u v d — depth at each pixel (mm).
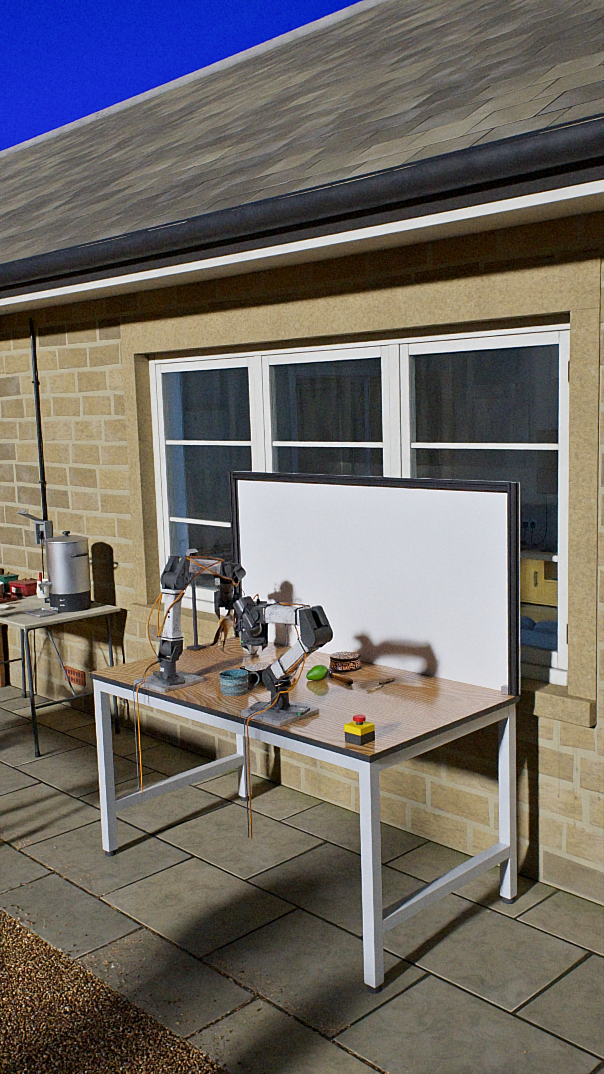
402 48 6082
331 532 4130
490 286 3653
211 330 4815
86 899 3784
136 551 5492
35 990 3225
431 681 3770
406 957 3326
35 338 6009
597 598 3495
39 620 5319
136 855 4137
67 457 5904
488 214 3201
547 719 3701
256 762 4963
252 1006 3087
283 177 4052
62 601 5494
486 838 3973
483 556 3610
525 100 3381
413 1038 2912
